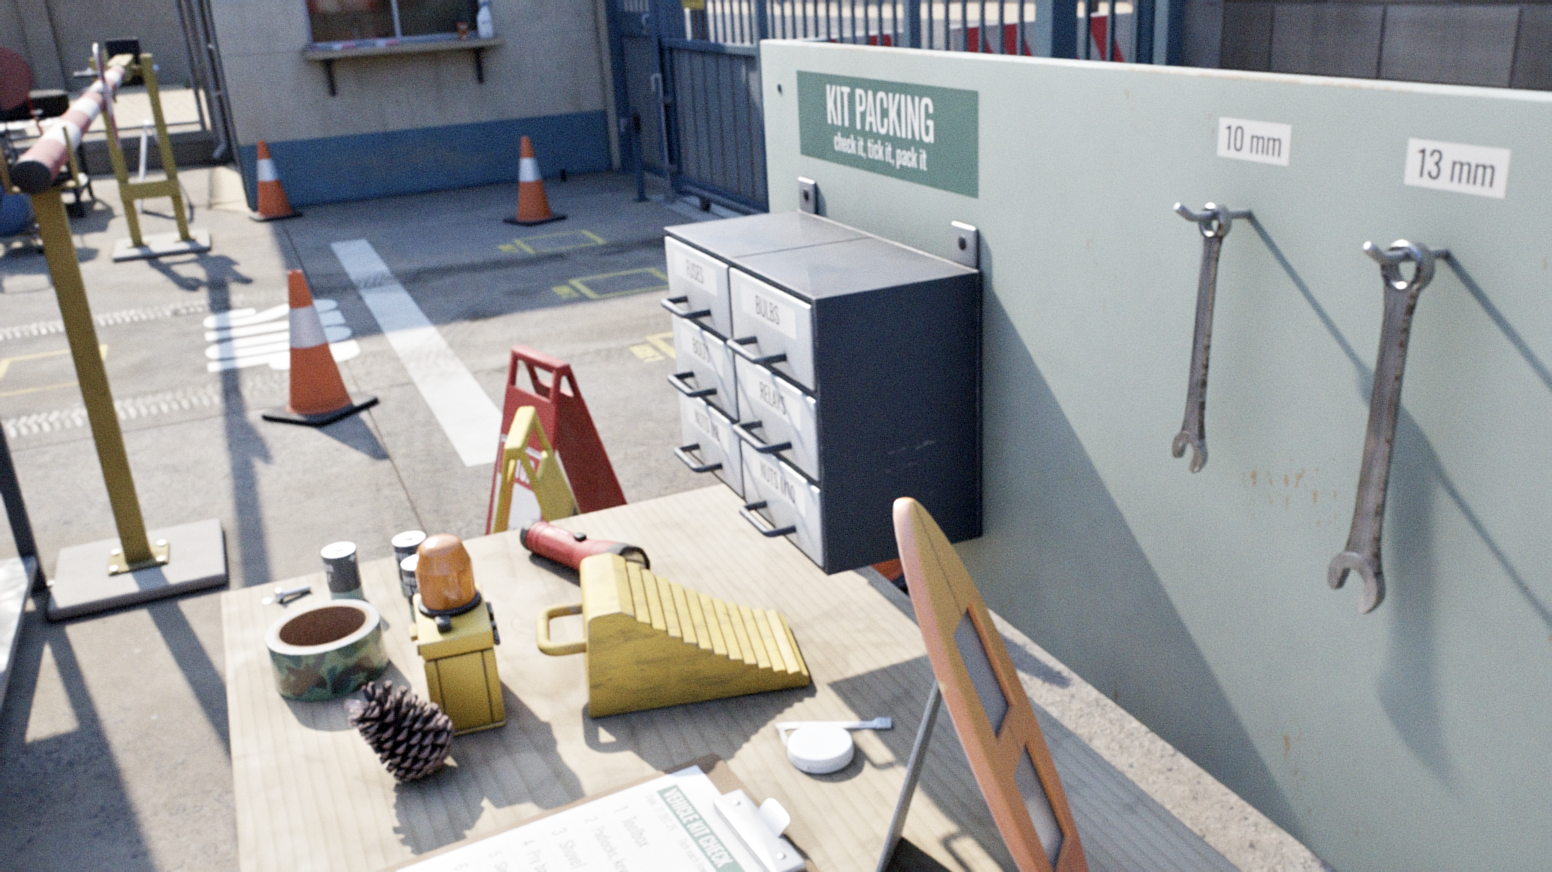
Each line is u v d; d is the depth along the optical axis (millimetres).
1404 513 610
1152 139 723
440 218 8012
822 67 1085
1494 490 563
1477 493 571
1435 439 586
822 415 894
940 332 914
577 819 934
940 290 903
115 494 3175
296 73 8474
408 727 988
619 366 4779
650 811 938
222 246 7519
